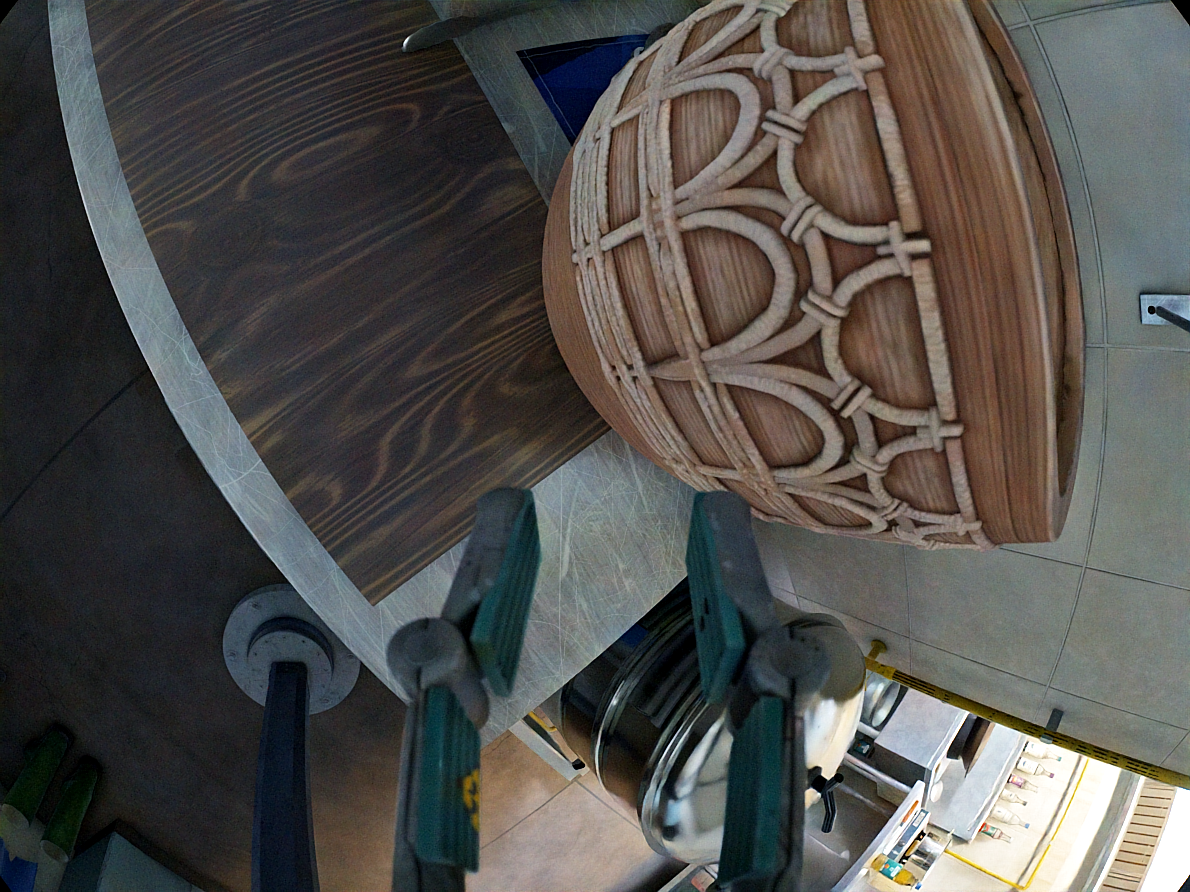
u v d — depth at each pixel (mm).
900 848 1326
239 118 199
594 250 195
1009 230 76
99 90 133
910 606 694
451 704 70
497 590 89
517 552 100
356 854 1053
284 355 243
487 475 317
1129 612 314
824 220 111
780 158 114
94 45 115
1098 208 207
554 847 1439
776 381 151
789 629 77
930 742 1472
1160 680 271
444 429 299
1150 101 110
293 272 239
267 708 698
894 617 746
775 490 193
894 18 76
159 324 199
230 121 196
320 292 249
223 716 866
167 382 206
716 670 82
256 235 223
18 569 547
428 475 297
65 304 594
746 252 137
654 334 188
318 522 264
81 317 626
